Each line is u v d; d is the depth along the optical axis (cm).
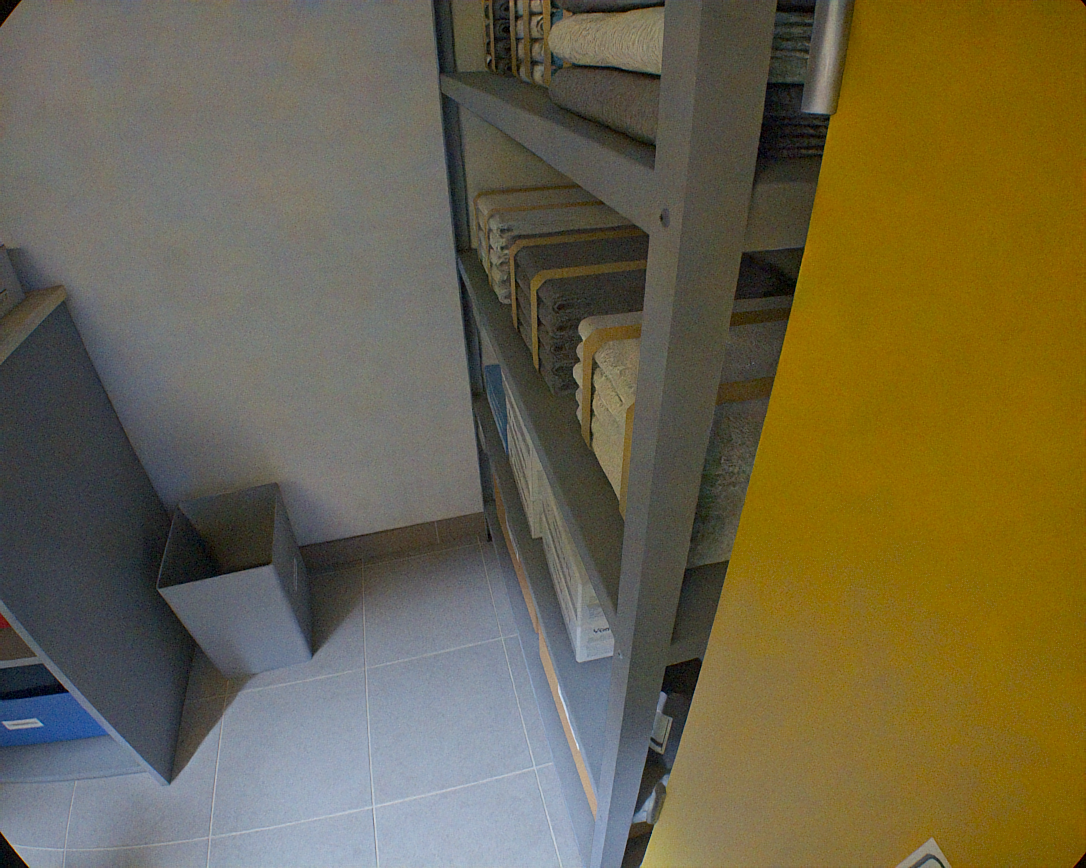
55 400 98.7
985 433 12.4
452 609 150.5
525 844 104.8
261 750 119.1
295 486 146.5
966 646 13.6
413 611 150.1
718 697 29.0
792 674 21.9
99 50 85.5
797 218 26.4
